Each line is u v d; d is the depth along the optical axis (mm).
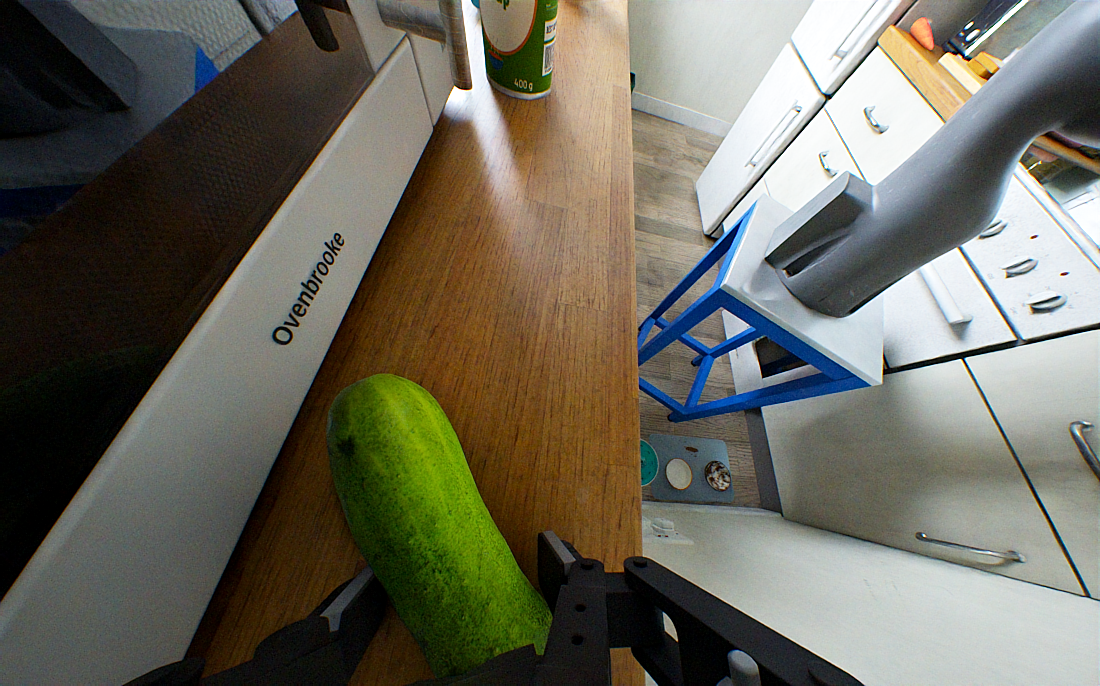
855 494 745
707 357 1146
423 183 187
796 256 500
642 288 1398
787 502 930
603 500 134
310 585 102
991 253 560
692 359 1295
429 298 156
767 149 1196
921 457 630
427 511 83
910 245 389
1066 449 459
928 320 637
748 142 1327
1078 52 249
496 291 167
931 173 348
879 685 206
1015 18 668
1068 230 475
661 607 65
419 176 189
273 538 105
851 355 489
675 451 1101
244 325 84
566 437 142
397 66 138
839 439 802
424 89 169
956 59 706
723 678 51
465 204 188
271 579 100
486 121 227
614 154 246
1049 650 270
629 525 133
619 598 74
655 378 1213
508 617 84
